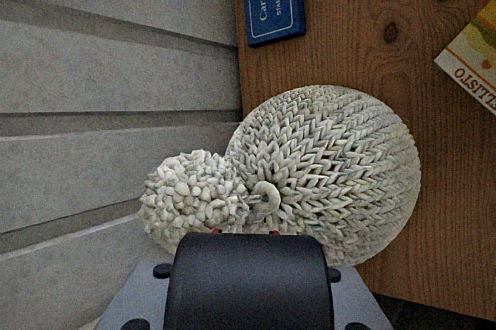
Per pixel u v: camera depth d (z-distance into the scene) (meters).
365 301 0.085
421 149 0.312
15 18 0.242
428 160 0.310
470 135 0.288
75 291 0.273
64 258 0.266
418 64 0.303
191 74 0.375
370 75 0.329
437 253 0.318
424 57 0.299
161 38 0.348
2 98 0.230
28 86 0.243
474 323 0.378
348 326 0.073
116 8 0.299
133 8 0.313
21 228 0.244
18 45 0.237
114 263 0.301
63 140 0.263
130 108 0.312
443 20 0.286
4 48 0.231
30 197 0.245
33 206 0.247
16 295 0.239
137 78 0.318
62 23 0.268
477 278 0.301
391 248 0.343
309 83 0.369
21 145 0.240
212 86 0.403
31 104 0.245
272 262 0.073
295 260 0.073
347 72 0.342
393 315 0.405
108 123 0.302
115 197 0.301
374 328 0.075
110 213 0.305
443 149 0.301
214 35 0.405
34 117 0.253
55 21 0.264
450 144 0.298
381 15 0.315
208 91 0.398
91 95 0.281
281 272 0.071
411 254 0.332
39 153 0.250
